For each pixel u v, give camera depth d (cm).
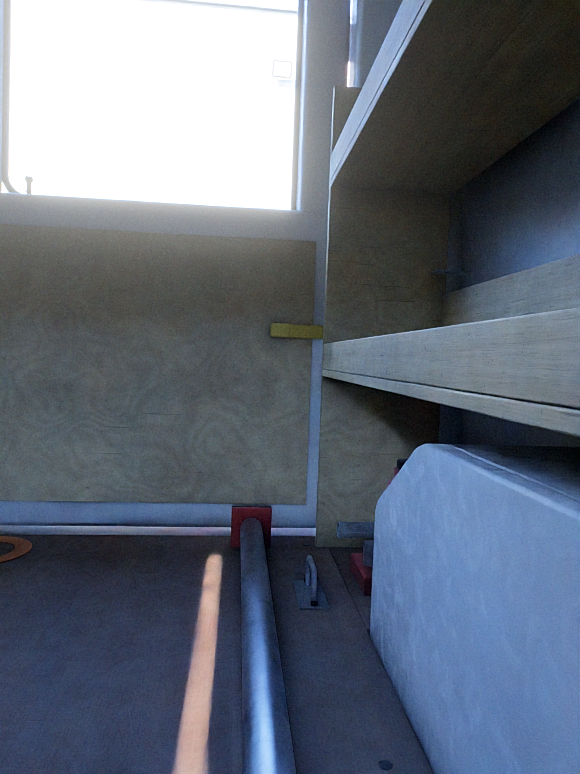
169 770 43.1
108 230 96.6
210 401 99.6
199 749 45.5
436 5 44.5
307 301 100.3
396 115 64.6
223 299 98.9
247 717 43.0
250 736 40.5
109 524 99.6
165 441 99.2
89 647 60.5
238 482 100.7
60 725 47.7
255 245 99.0
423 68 54.1
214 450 100.0
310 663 58.9
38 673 55.3
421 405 95.7
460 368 35.8
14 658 57.8
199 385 99.3
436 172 83.4
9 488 97.1
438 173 83.8
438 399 39.6
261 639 53.3
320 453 94.5
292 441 101.2
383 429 95.3
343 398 94.4
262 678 46.9
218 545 94.4
